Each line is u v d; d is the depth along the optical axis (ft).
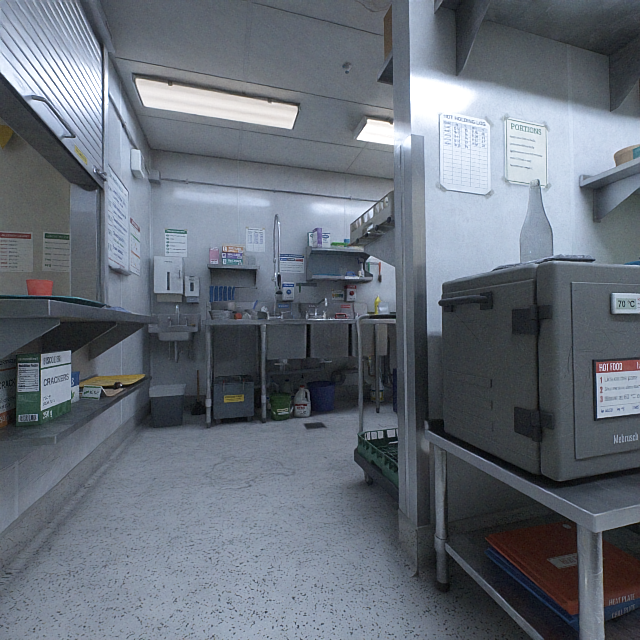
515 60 4.120
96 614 3.169
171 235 10.941
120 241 7.624
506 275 2.579
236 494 5.429
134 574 3.681
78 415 3.515
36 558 3.958
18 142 7.929
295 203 12.125
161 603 3.287
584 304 2.264
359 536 4.304
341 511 4.893
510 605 2.604
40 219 8.022
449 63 3.851
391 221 4.289
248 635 2.934
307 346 10.392
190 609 3.213
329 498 5.268
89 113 5.790
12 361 3.277
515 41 4.126
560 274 2.222
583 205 4.392
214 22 6.370
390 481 4.664
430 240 3.737
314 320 9.865
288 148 10.883
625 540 3.370
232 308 10.513
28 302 2.574
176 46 6.901
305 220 12.217
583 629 2.016
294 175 12.134
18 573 3.716
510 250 4.045
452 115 3.836
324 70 7.595
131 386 5.272
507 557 2.891
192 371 11.051
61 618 3.129
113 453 7.121
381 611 3.166
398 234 3.971
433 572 3.622
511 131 4.069
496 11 3.897
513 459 2.528
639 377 2.383
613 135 4.570
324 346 10.113
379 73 5.023
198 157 11.227
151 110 8.917
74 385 4.158
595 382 2.265
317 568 3.741
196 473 6.235
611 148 4.555
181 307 10.993
